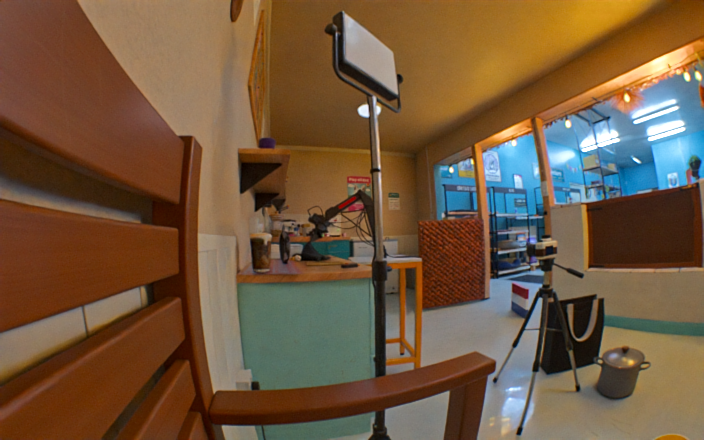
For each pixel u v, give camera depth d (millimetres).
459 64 2105
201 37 359
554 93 1988
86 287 89
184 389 193
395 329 2327
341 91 2650
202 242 459
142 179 161
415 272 1493
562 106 1966
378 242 659
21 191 68
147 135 163
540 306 2374
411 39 1821
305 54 2000
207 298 475
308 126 3528
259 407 244
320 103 2896
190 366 227
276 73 2242
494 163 5446
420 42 1850
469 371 313
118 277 123
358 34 675
